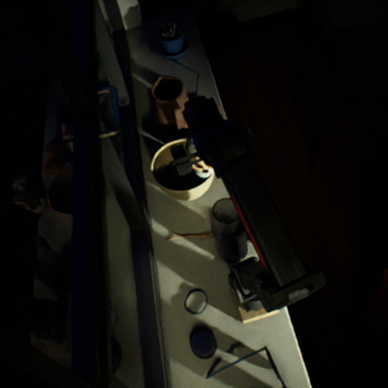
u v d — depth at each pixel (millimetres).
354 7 2077
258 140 2343
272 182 2161
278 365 956
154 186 1332
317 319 1726
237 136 668
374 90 1791
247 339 1003
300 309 1763
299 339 1696
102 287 606
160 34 1673
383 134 2189
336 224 1951
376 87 1796
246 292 932
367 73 1852
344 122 2289
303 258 1890
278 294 633
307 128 2319
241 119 2462
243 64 2741
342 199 2020
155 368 952
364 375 1490
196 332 1027
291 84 2542
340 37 2030
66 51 720
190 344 1023
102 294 599
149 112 1537
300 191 2095
